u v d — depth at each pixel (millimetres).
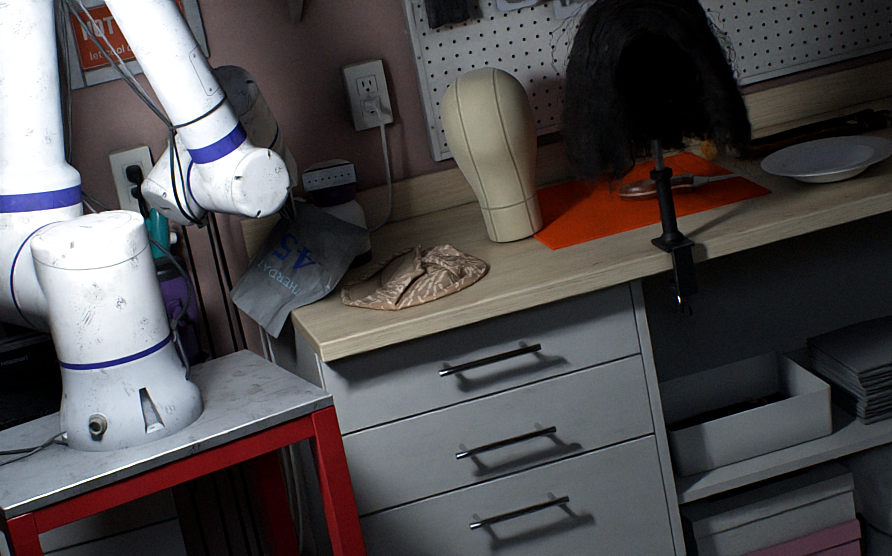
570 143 3438
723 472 3668
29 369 3583
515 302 3372
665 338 4097
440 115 3608
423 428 3455
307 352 3479
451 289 3416
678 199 3681
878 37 4091
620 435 3549
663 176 3394
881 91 4102
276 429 2924
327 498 2988
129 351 2889
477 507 3510
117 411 2893
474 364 3406
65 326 2885
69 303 2868
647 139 3497
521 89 3586
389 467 3454
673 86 3473
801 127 3928
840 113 3963
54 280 2867
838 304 4178
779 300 4142
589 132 3309
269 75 3803
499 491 3514
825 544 3759
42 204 2998
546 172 3961
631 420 3548
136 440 2896
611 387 3525
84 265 2847
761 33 4001
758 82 4051
